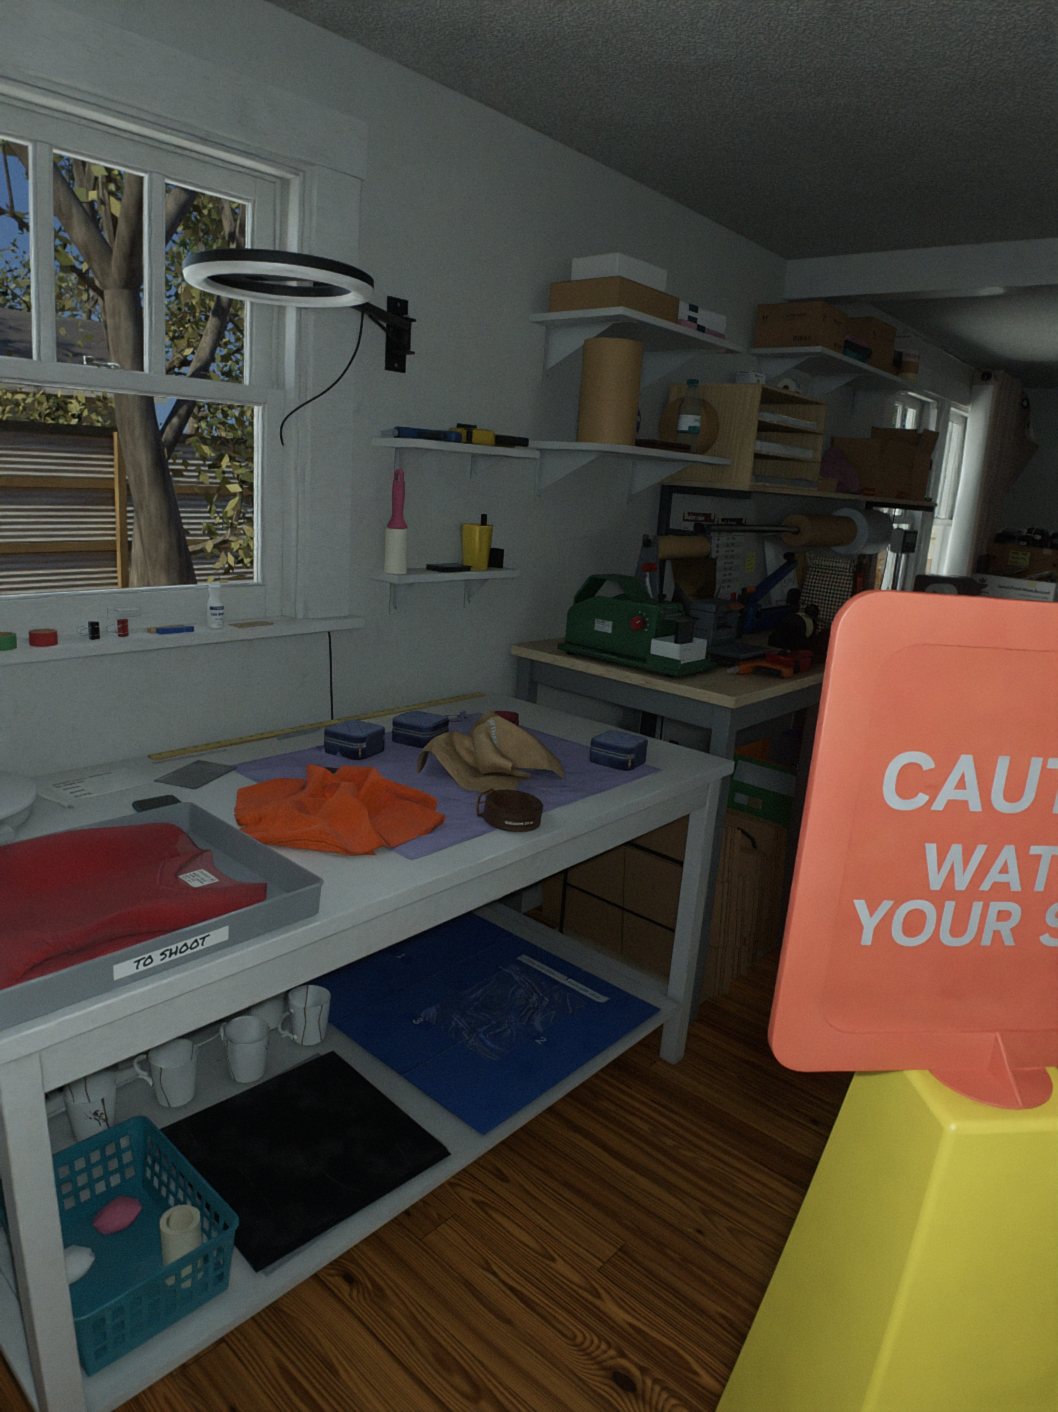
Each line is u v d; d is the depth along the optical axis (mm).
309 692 1998
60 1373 989
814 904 432
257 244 1779
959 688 413
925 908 441
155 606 1733
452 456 2171
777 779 2996
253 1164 1454
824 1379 490
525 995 2018
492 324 2177
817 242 2921
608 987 2072
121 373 1587
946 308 3717
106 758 1671
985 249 2739
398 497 1982
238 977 1083
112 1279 1224
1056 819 434
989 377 4885
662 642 2162
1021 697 417
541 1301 1437
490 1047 1822
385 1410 1236
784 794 2959
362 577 2043
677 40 1638
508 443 2140
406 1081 1712
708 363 2930
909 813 427
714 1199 1679
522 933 2313
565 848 1557
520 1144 1795
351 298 1473
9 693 1513
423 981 2045
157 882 1161
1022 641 407
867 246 2913
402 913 1280
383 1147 1517
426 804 1507
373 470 2002
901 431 3656
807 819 421
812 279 3129
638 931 2444
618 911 2478
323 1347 1326
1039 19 1427
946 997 455
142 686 1697
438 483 2156
